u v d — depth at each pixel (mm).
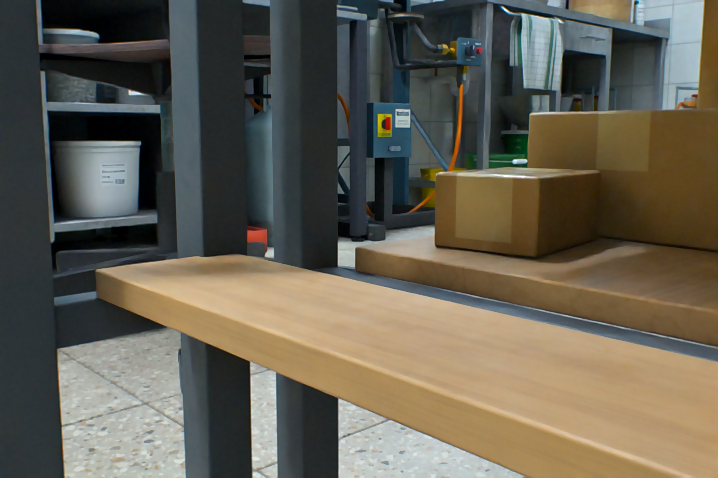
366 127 2273
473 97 3614
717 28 857
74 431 841
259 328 336
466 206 547
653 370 274
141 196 2035
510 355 292
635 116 587
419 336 320
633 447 207
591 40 3213
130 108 1747
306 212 574
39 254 442
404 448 797
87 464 757
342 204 3014
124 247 2189
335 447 623
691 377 266
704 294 404
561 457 218
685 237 563
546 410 234
